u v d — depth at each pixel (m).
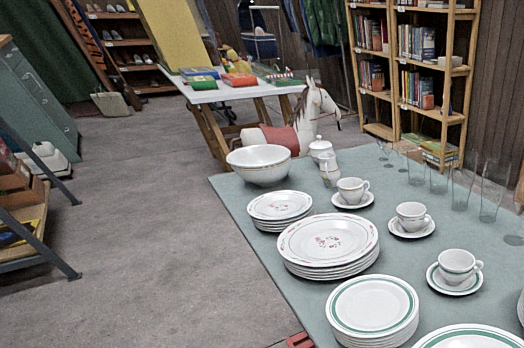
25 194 1.969
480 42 2.344
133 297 1.726
